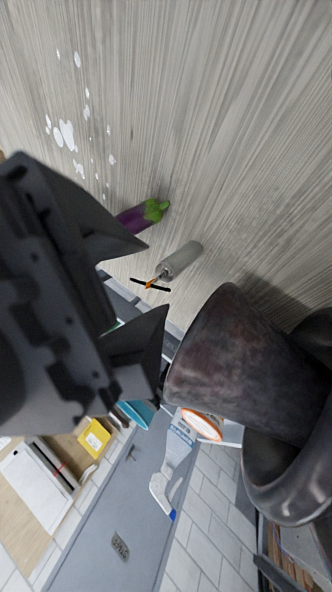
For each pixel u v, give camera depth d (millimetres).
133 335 98
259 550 1426
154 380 78
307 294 196
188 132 173
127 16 157
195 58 147
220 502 2132
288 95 132
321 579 746
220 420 424
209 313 142
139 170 222
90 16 171
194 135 172
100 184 270
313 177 146
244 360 136
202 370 137
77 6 173
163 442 2298
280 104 135
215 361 136
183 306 326
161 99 172
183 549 1843
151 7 147
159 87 168
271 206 169
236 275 229
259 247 195
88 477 1870
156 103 176
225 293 157
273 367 135
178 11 141
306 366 139
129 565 1702
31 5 195
